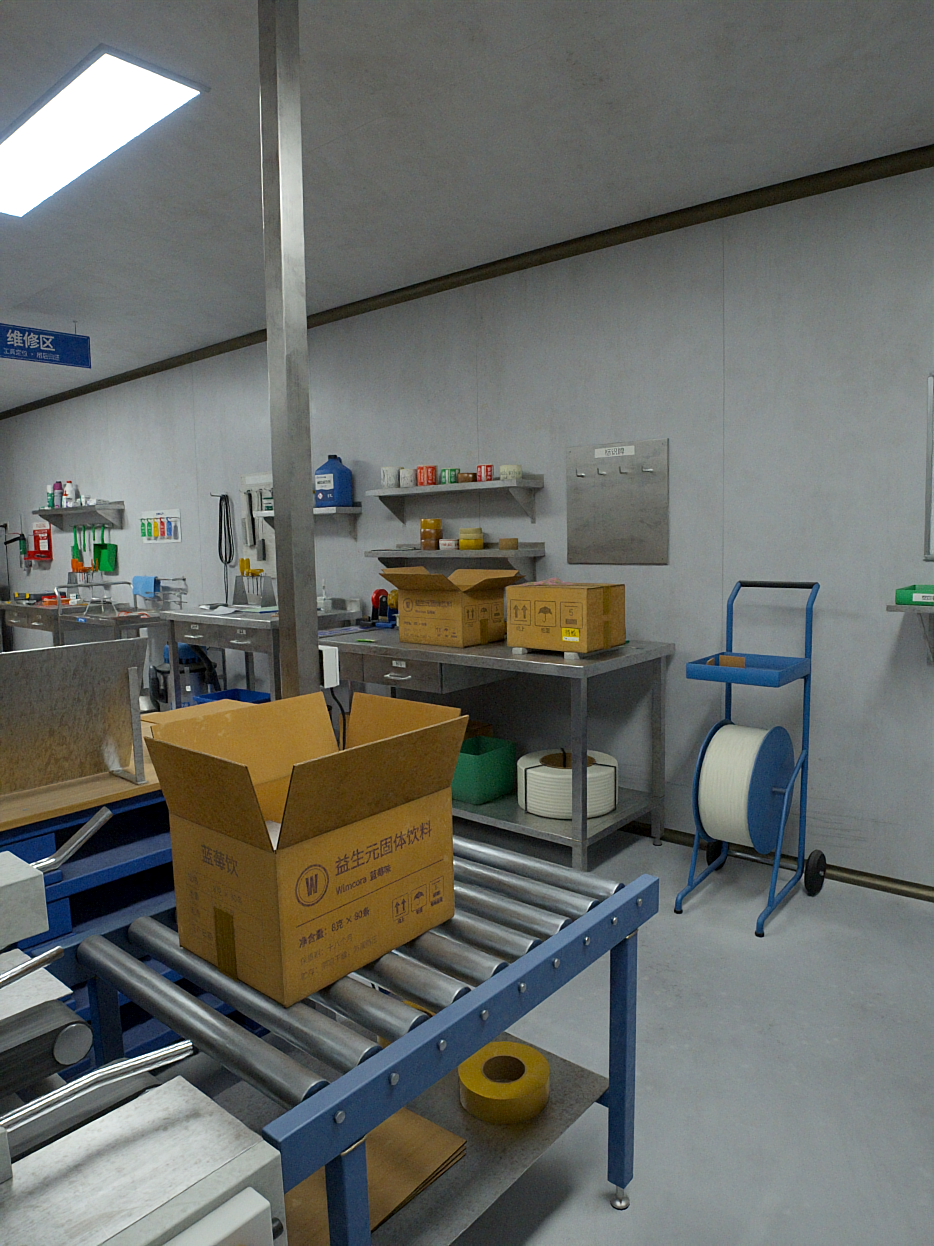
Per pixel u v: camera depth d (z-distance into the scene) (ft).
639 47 6.281
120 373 18.386
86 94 6.658
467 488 11.548
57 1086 3.525
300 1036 3.361
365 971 3.911
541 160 8.301
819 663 9.308
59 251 10.455
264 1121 4.528
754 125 7.559
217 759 3.399
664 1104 5.680
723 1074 5.982
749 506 9.655
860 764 9.116
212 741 4.195
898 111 7.238
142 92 6.682
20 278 11.451
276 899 3.415
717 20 5.916
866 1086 5.762
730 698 9.307
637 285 10.280
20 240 9.988
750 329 9.425
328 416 14.238
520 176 8.682
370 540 13.861
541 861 5.022
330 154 8.053
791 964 7.507
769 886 9.204
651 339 10.237
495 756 10.422
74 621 16.955
